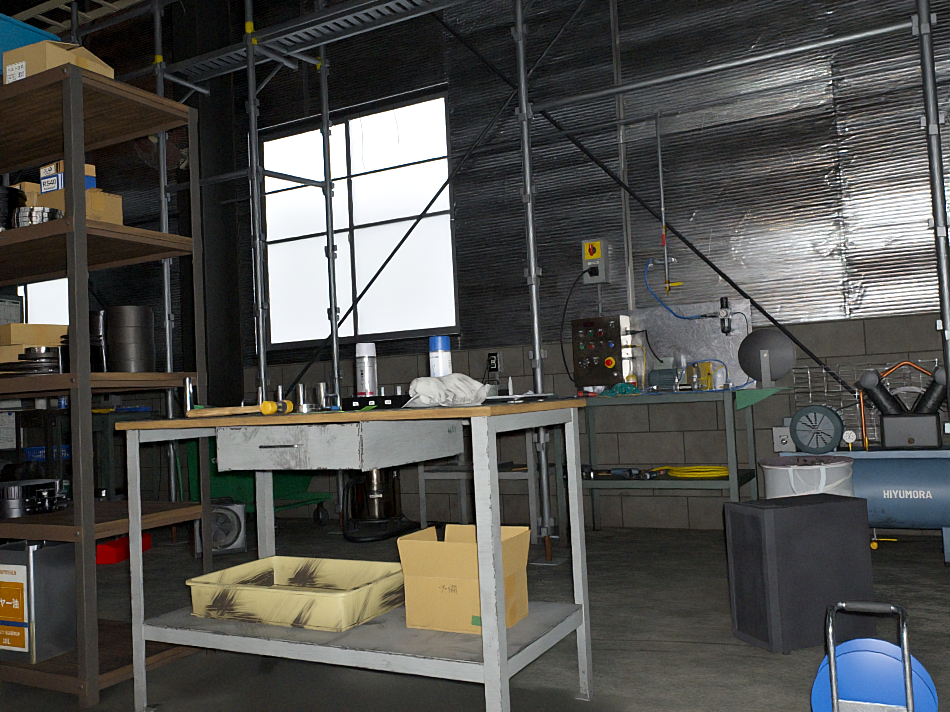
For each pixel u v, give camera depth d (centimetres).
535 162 559.5
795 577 268.3
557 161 552.1
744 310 485.1
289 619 232.1
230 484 567.7
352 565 267.3
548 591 367.7
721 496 498.4
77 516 255.0
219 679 271.3
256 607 237.6
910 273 454.3
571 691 244.3
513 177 566.9
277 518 649.7
